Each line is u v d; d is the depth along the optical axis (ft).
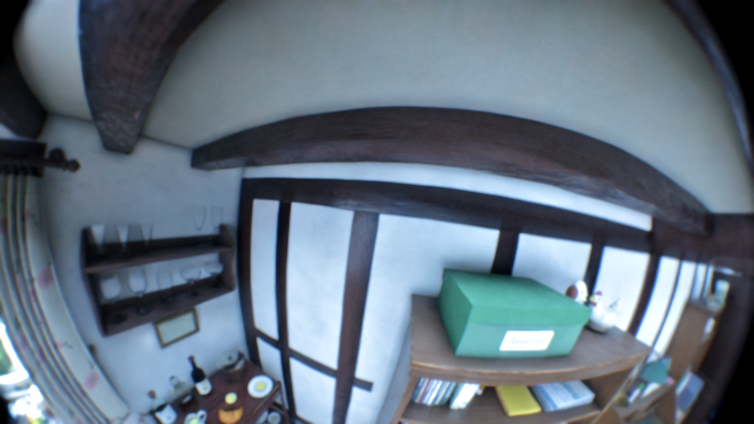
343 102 0.883
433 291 1.792
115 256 0.792
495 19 0.241
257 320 2.753
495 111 0.682
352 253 2.065
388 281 1.953
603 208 1.043
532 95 0.472
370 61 0.554
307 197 2.250
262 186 2.536
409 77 0.617
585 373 0.424
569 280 1.234
